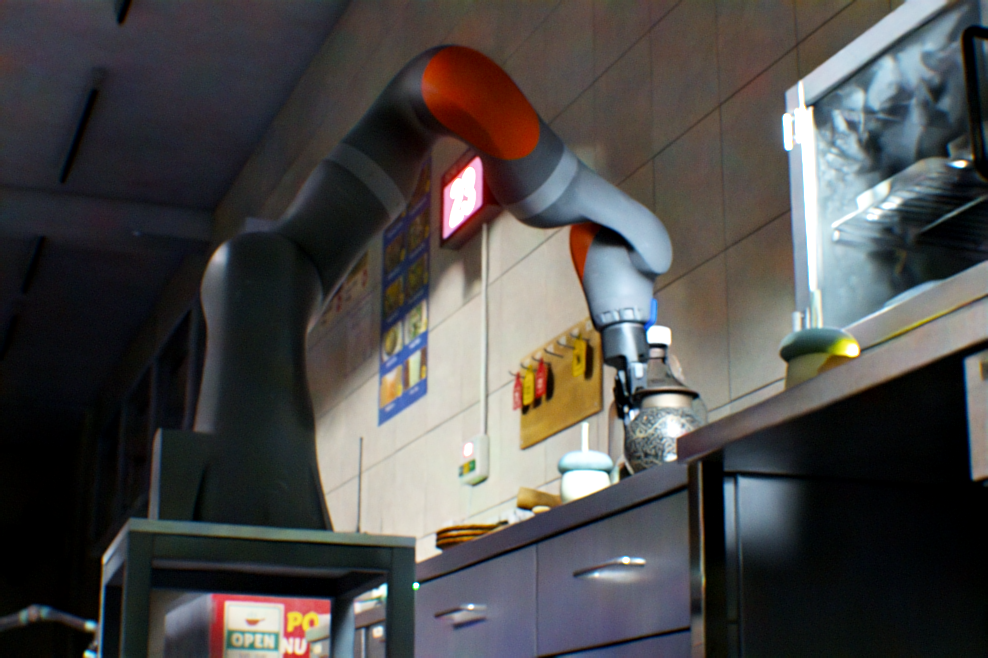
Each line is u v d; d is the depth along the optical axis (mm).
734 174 3232
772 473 2130
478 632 2890
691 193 3402
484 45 4751
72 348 11219
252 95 7158
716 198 3294
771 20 3150
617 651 2353
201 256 8836
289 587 2431
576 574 2415
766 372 3034
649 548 2293
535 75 4333
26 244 9086
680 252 3422
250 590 2412
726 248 3237
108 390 12039
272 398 2248
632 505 2358
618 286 2605
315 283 2334
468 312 4636
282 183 7107
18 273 9597
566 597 2545
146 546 2045
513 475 4180
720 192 3281
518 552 2752
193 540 2067
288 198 6962
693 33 3468
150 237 8488
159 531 2055
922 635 2160
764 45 3167
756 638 2070
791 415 1752
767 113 3130
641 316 2606
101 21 6452
